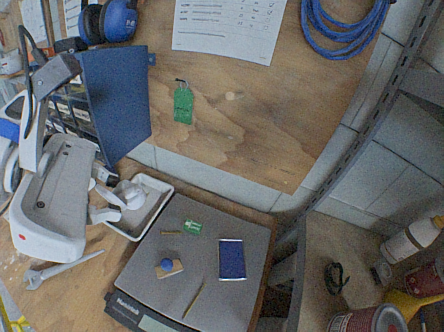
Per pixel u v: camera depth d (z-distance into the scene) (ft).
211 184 1.755
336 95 0.780
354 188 1.158
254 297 0.942
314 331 0.654
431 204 0.851
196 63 0.957
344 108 0.803
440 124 0.541
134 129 1.235
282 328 1.060
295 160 1.165
